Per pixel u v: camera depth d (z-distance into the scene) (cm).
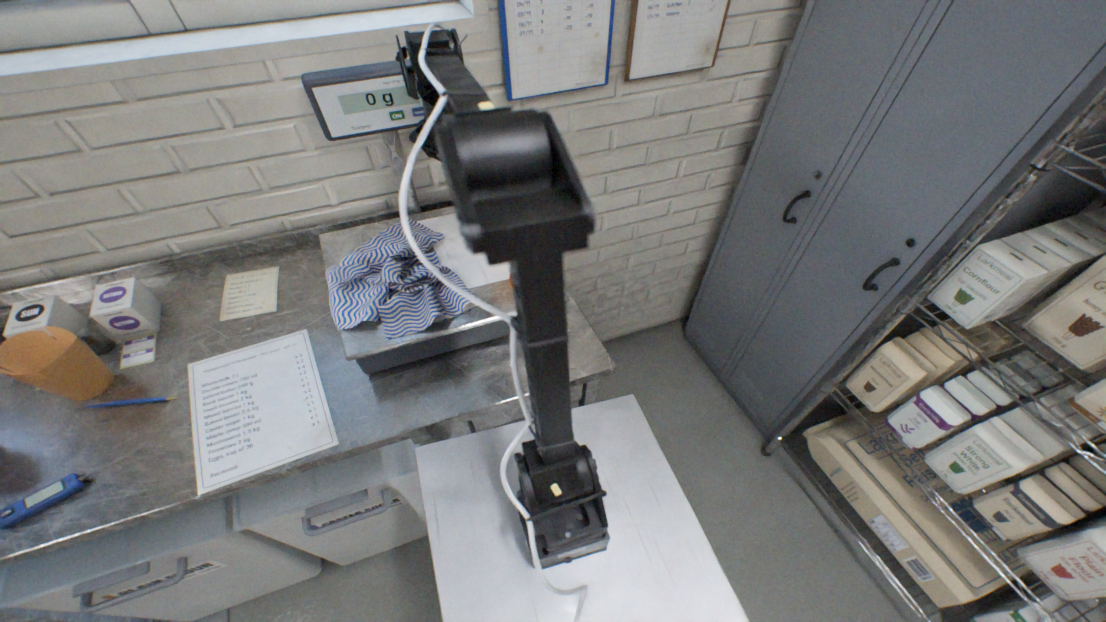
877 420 152.9
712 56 115.8
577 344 97.8
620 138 127.7
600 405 81.3
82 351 84.1
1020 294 91.4
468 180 35.6
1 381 91.3
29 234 95.1
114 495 77.8
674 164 141.9
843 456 145.3
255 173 101.3
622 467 74.4
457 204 34.2
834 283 124.4
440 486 72.3
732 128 139.0
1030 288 90.5
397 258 93.6
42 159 86.2
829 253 122.7
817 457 154.4
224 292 105.8
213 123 91.4
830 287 126.1
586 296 178.2
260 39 85.2
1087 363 90.0
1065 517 94.6
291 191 107.1
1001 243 91.1
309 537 115.4
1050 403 106.8
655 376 197.5
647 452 76.0
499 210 33.1
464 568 65.2
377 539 134.6
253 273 109.8
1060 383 124.6
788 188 127.7
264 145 97.6
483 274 97.2
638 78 113.6
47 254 99.2
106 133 86.6
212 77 85.7
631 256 169.0
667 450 177.0
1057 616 115.2
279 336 98.6
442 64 55.3
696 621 61.5
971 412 110.6
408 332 87.5
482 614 61.8
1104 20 66.5
